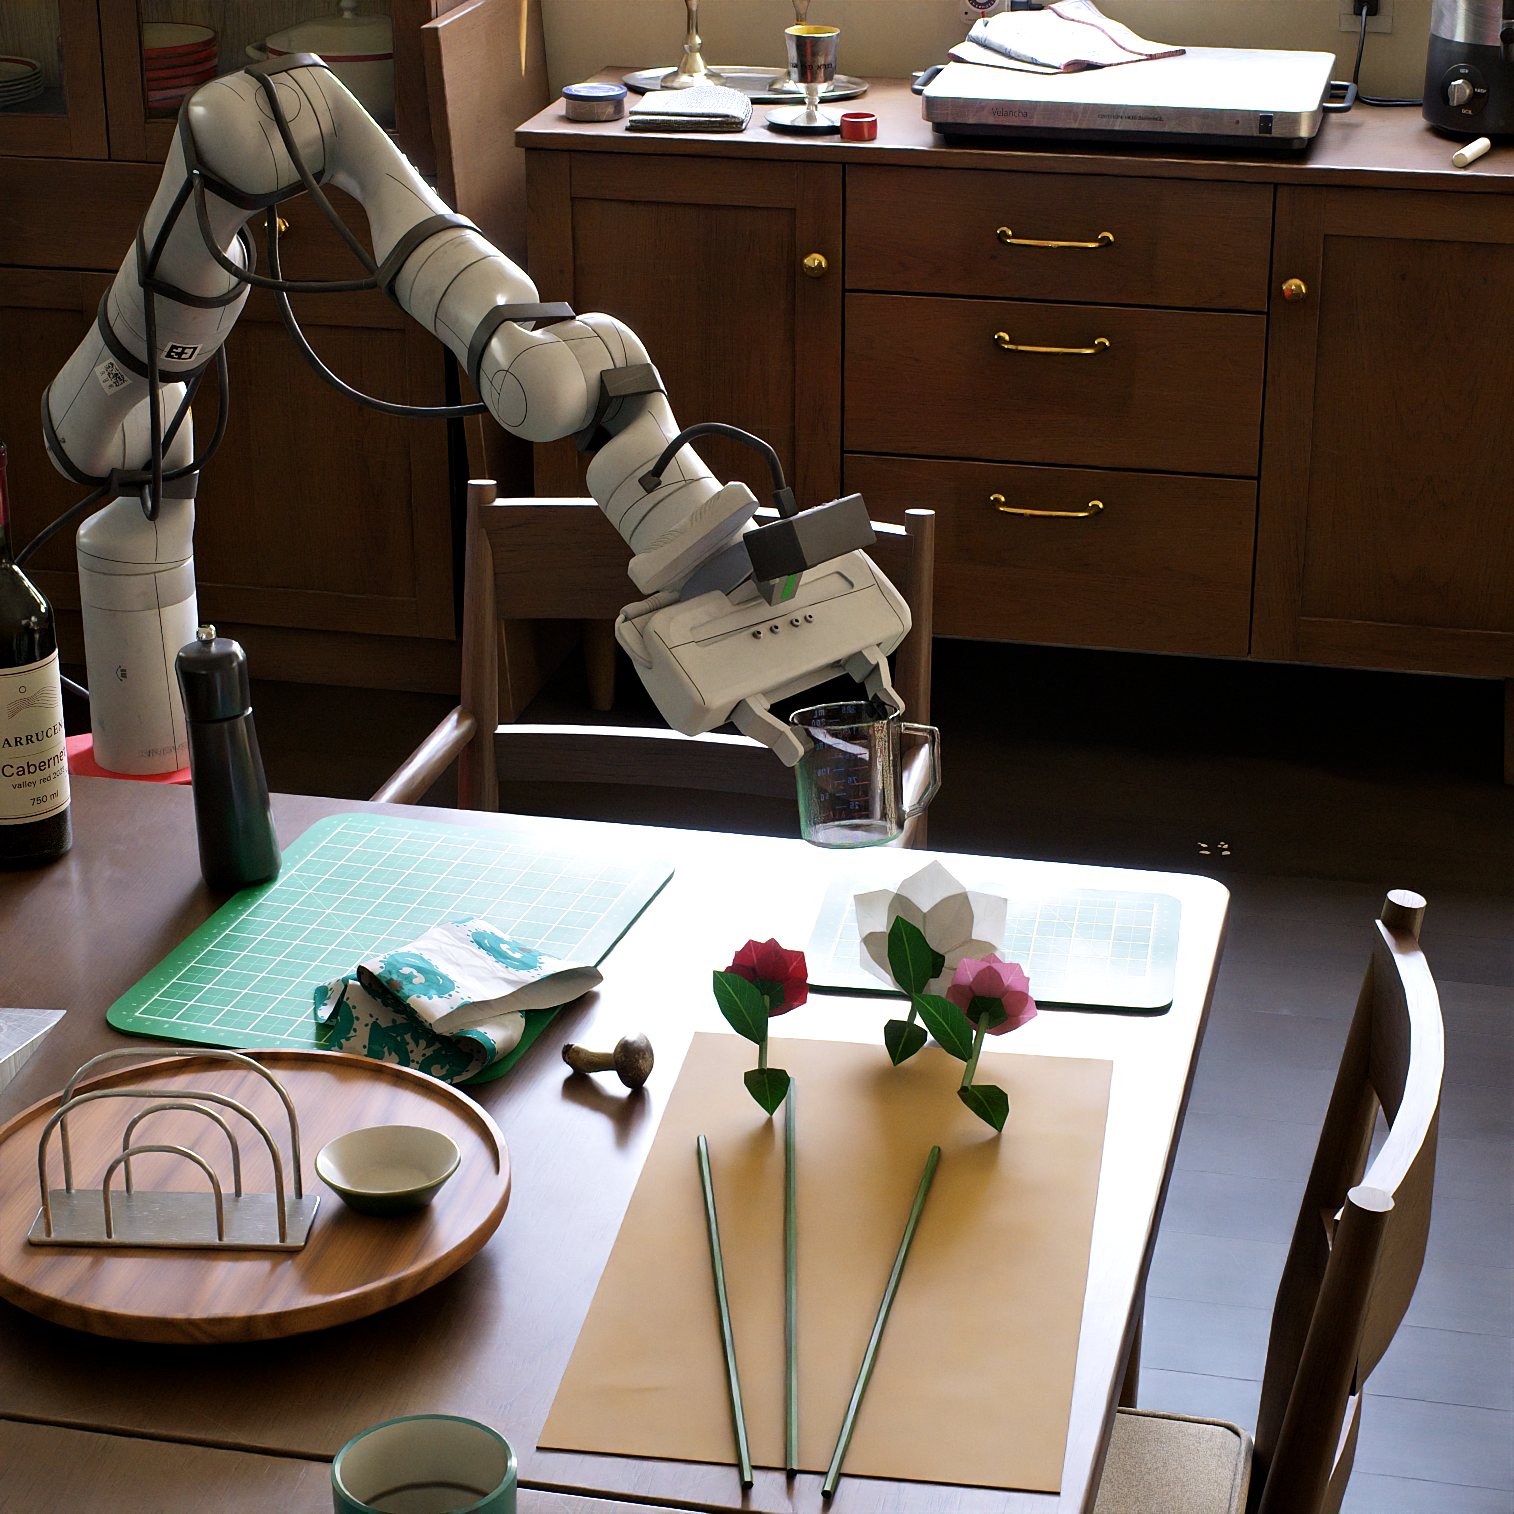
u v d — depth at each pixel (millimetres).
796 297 4298
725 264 4311
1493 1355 3117
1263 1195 3395
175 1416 1689
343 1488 1464
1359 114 4365
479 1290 1800
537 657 4695
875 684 2123
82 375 2557
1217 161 4102
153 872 2309
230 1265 1765
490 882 2285
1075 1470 1643
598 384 2139
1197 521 4289
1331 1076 3634
